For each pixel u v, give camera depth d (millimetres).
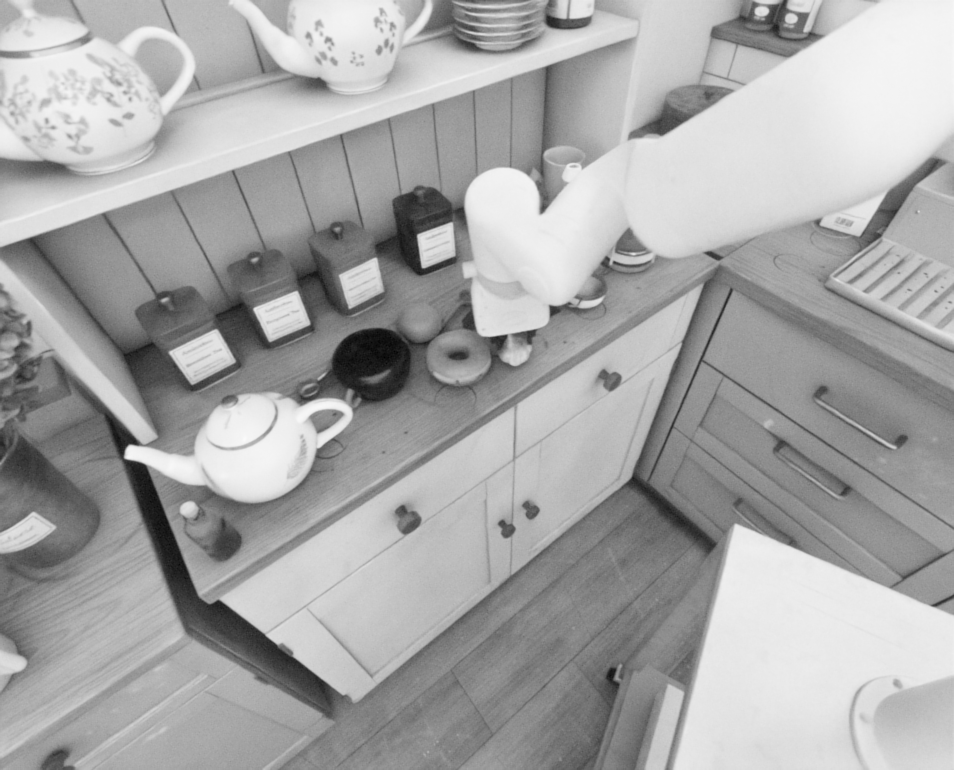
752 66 1252
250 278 764
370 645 1072
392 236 1034
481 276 588
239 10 563
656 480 1510
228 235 829
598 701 1279
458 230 1048
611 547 1534
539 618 1410
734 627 562
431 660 1350
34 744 536
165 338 699
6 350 480
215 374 783
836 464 991
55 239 688
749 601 579
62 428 817
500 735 1239
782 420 1042
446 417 738
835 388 915
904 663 535
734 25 1267
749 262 951
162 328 697
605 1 857
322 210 905
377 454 700
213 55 676
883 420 874
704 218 313
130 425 689
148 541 661
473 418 736
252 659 819
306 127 604
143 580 627
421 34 814
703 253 996
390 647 1157
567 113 1041
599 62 924
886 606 572
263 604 703
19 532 575
